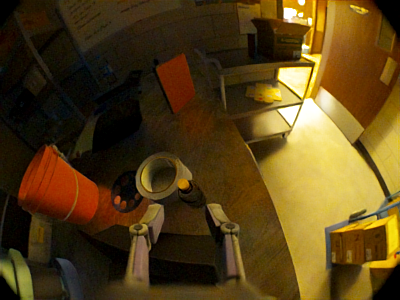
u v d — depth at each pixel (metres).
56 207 0.172
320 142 1.132
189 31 0.756
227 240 0.058
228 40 0.847
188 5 0.585
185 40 0.811
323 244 0.592
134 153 0.374
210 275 0.126
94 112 0.657
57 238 0.233
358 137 0.819
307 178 0.975
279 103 0.916
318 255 0.556
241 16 0.658
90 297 0.125
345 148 0.975
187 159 0.321
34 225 0.476
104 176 0.349
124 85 0.681
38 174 0.137
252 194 0.238
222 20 0.705
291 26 0.433
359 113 0.735
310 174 0.985
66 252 0.204
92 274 0.171
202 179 0.282
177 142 0.361
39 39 0.272
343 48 0.599
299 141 1.218
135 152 0.376
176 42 0.812
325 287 0.337
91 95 0.955
